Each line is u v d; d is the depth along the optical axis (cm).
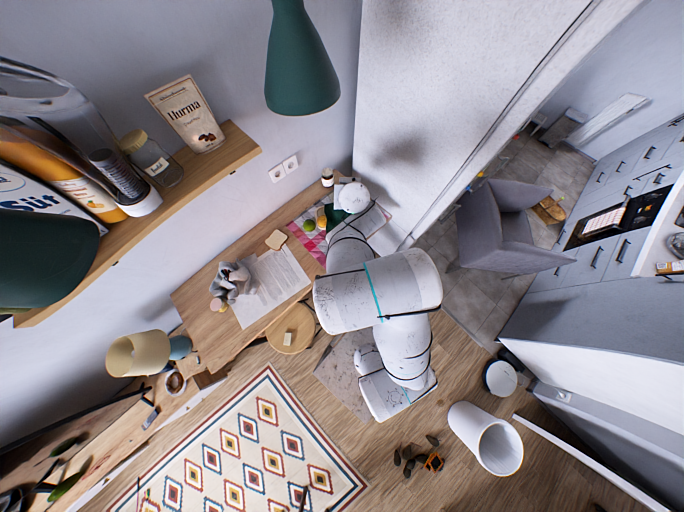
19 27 24.6
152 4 28.7
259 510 118.1
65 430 68.6
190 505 119.2
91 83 29.9
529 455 124.6
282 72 27.7
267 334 107.7
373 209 56.9
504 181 132.7
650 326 70.5
